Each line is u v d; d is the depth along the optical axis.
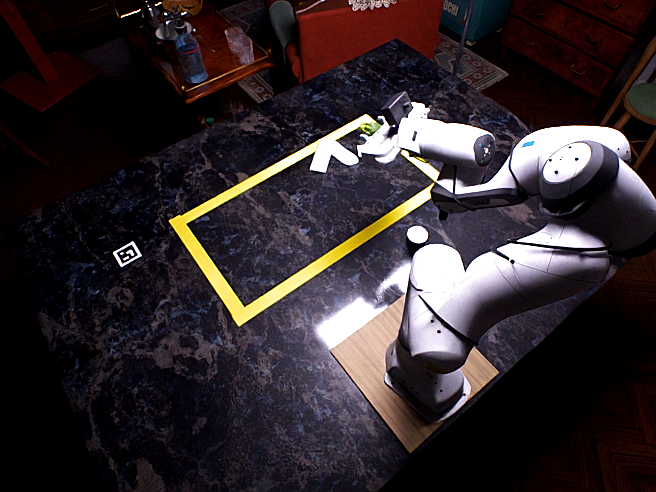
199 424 1.023
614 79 2.550
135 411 1.043
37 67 2.974
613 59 2.482
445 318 0.720
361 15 2.049
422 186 1.429
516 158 0.789
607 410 1.765
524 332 1.135
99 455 0.990
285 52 2.311
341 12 2.009
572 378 1.841
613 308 2.020
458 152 0.886
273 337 1.142
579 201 0.582
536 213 1.356
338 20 2.035
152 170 1.499
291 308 1.189
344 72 1.793
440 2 2.113
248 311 1.187
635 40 2.356
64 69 3.177
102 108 2.932
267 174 1.475
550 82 2.983
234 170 1.490
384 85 1.738
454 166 0.965
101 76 3.139
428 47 2.306
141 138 2.754
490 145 0.886
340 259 1.275
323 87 1.739
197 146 1.562
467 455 1.683
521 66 3.094
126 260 1.290
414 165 1.484
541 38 2.771
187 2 2.131
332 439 0.998
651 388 1.811
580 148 0.590
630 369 1.858
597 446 1.691
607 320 1.987
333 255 1.284
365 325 1.147
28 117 2.896
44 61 2.995
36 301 1.219
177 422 1.027
